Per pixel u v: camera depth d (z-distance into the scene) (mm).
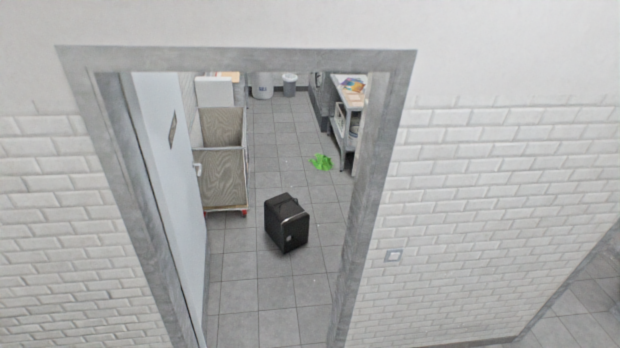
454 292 2015
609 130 1385
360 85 4056
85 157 1144
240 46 990
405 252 1708
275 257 3086
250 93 5787
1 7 855
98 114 1050
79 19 893
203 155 2947
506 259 1871
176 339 1909
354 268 1721
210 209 3318
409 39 1043
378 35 1023
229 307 2678
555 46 1123
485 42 1082
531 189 1543
